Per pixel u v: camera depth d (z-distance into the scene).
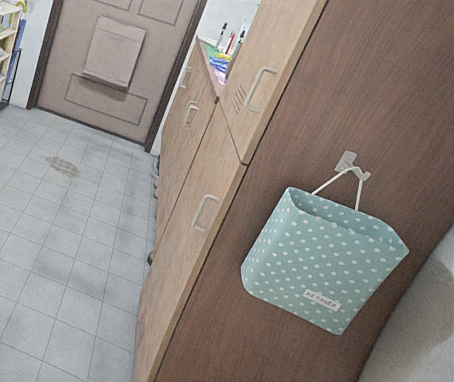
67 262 1.843
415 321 0.976
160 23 2.899
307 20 0.887
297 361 1.107
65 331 1.537
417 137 0.907
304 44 0.900
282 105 0.942
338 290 0.926
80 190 2.372
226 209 1.039
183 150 1.800
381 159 0.932
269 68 0.961
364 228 0.946
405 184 0.937
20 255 1.805
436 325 0.940
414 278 0.992
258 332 1.110
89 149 2.851
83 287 1.742
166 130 2.622
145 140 3.137
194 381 1.192
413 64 0.871
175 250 1.358
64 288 1.710
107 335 1.572
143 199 2.472
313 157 0.960
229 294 1.099
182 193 1.534
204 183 1.268
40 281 1.708
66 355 1.459
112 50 2.919
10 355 1.408
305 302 0.960
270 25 1.139
